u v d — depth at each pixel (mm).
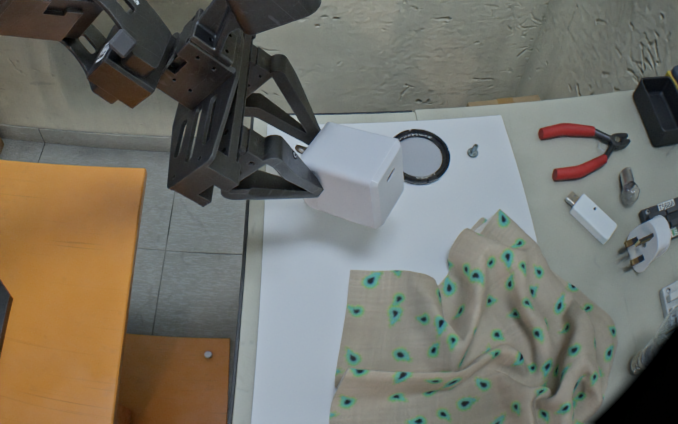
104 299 422
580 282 317
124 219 495
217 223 1366
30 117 1570
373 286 366
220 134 283
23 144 1627
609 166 407
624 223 347
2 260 453
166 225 1370
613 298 289
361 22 1233
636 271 297
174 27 1294
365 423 267
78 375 356
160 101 1457
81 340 386
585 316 259
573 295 307
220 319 1128
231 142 299
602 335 254
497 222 377
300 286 377
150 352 1048
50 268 448
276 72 368
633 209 356
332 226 421
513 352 270
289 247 409
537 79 1193
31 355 369
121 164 1552
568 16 1034
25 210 505
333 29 1253
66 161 1568
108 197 518
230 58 313
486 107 506
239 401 299
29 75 1454
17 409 320
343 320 347
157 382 979
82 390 343
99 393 342
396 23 1226
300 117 383
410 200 431
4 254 459
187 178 282
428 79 1325
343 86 1363
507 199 410
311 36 1272
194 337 1090
